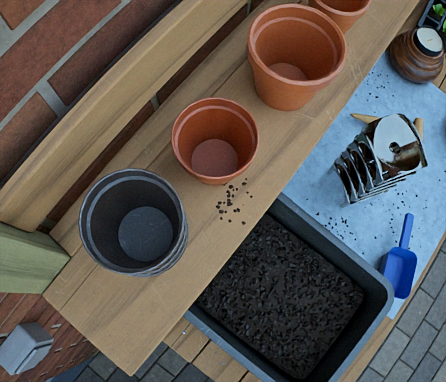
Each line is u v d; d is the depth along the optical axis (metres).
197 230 0.458
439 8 0.976
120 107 0.381
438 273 1.693
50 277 0.433
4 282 0.339
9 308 0.543
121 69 0.347
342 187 0.896
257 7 0.545
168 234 0.400
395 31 0.538
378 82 0.973
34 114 0.335
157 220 0.403
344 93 0.507
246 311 0.758
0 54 0.259
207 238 0.456
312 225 0.742
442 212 0.879
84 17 0.305
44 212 0.381
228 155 0.481
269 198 0.469
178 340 0.807
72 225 0.460
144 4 0.364
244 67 0.517
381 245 0.859
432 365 1.575
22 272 0.361
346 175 0.834
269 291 0.766
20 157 0.356
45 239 0.425
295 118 0.496
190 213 0.464
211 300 0.771
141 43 0.354
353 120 0.942
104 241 0.360
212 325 0.727
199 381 1.578
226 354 0.798
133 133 0.542
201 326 0.692
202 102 0.418
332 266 0.790
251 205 0.466
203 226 0.460
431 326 1.627
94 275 0.444
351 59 0.522
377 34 0.535
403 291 0.802
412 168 0.632
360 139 0.687
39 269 0.392
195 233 0.458
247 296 0.765
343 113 0.947
